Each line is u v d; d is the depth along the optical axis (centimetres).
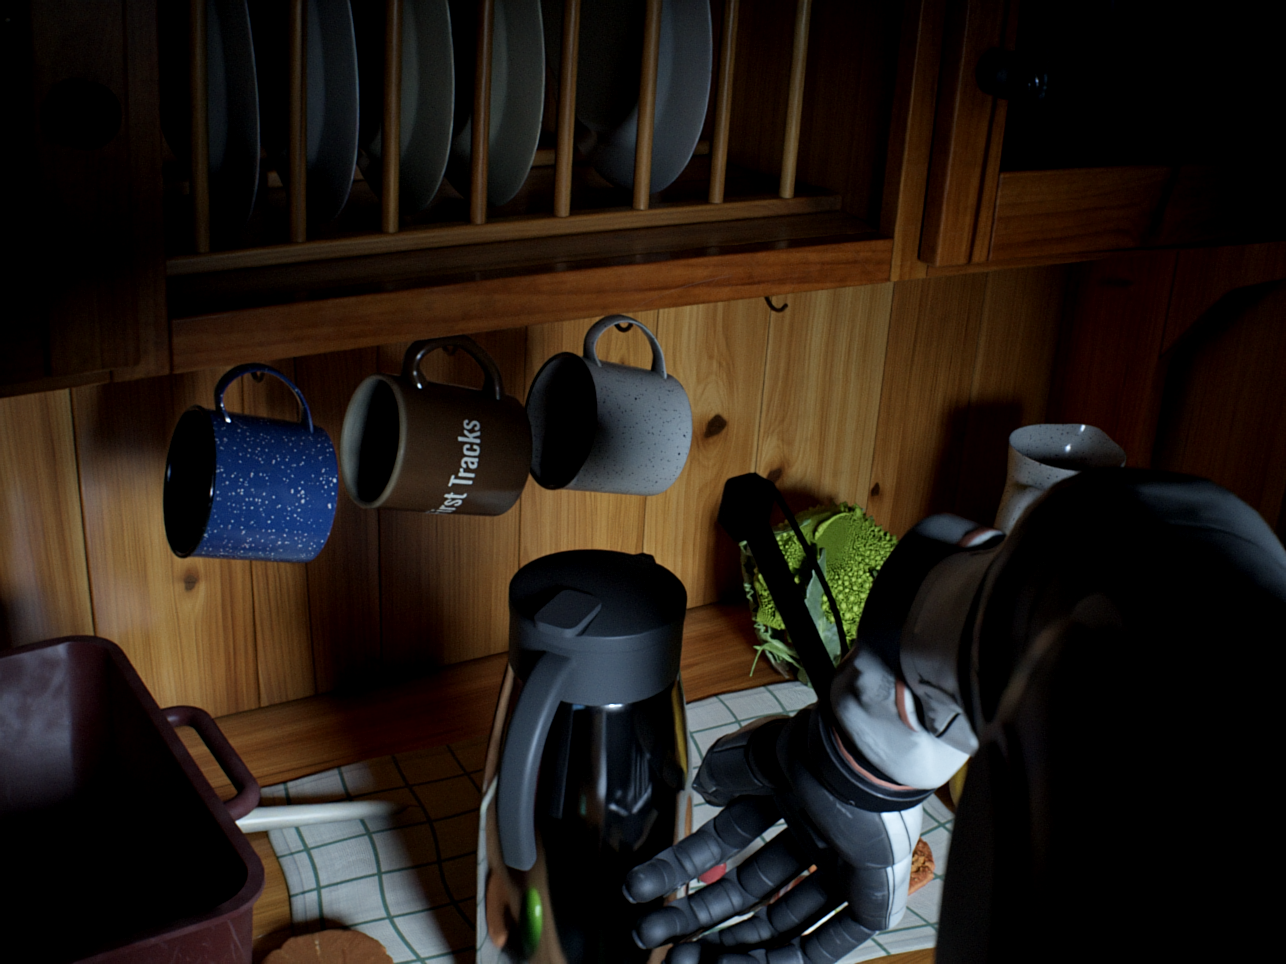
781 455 143.1
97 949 69.1
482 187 90.3
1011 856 18.6
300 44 80.9
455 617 130.0
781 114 109.7
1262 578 28.1
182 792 83.7
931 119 98.0
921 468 153.9
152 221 73.4
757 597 135.9
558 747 82.9
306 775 114.9
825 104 105.2
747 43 111.8
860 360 144.0
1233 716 17.6
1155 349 146.6
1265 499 142.9
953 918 21.0
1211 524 31.0
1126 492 32.3
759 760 73.2
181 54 81.3
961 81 95.5
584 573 85.2
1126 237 109.4
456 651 131.3
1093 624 21.0
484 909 89.9
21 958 92.6
